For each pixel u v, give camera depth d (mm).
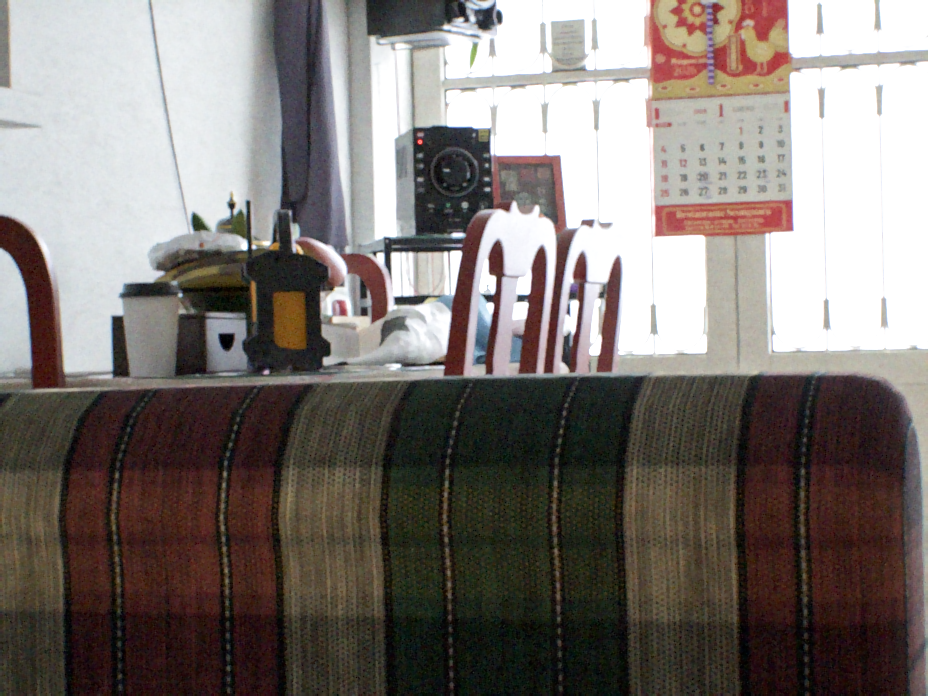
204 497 1189
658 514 1109
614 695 1122
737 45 5415
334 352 3480
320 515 1165
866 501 1084
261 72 4854
